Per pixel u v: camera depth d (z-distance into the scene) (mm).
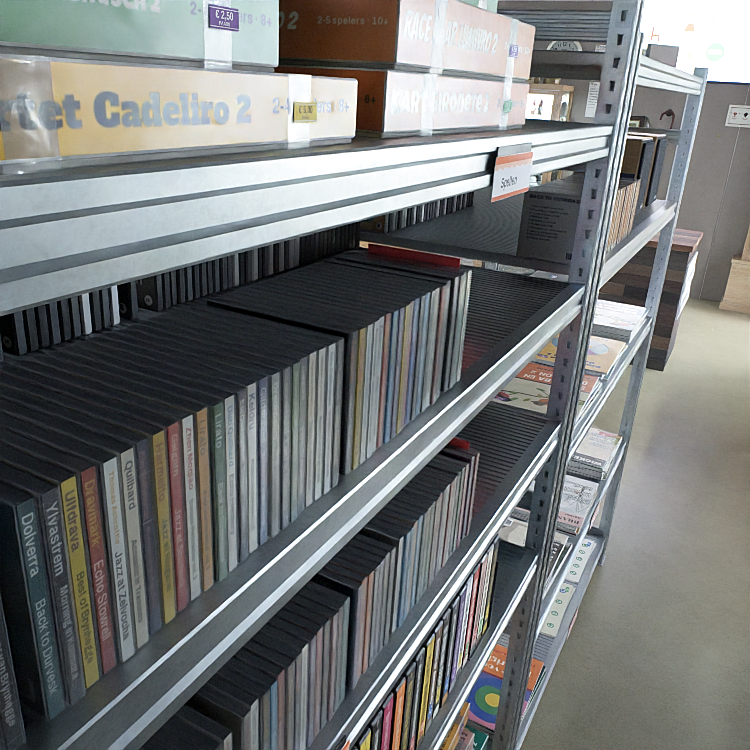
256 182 369
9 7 296
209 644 437
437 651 963
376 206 491
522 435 1265
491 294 1138
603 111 1128
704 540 2951
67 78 273
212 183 340
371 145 480
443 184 585
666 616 2502
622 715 2089
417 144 527
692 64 5999
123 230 304
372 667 739
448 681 1057
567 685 2184
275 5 444
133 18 352
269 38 446
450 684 1073
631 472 3457
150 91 312
